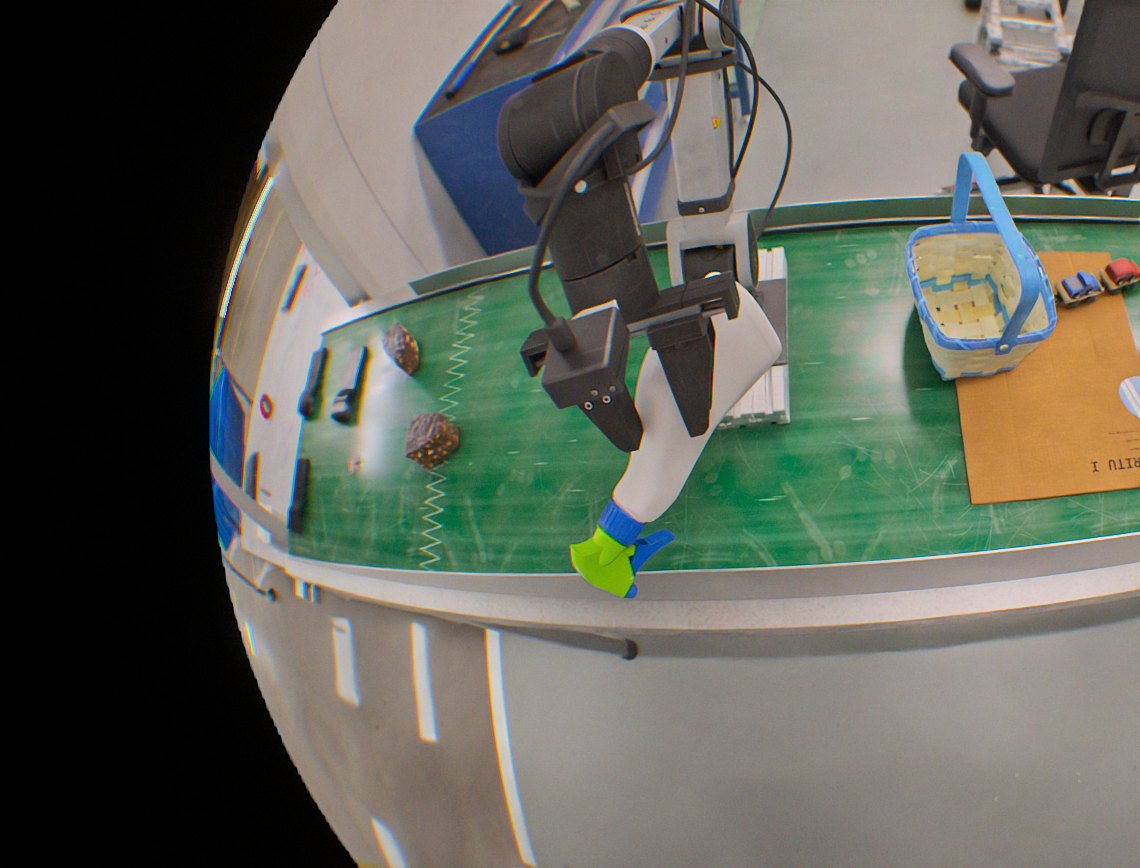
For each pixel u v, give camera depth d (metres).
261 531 0.563
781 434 0.746
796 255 0.855
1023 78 1.660
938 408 0.780
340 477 0.616
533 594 0.600
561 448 0.705
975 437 0.764
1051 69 1.700
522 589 0.567
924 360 0.805
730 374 0.415
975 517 0.728
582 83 0.224
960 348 0.681
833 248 0.865
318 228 0.549
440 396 0.708
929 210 0.884
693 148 0.528
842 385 0.780
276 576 1.056
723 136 0.543
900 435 0.761
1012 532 0.725
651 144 1.616
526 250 0.774
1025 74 1.671
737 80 1.943
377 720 1.043
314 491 0.588
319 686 0.966
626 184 0.286
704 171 0.547
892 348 0.808
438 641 1.250
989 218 0.910
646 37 0.297
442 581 0.539
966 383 0.792
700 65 0.463
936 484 0.740
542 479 0.685
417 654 1.209
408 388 0.704
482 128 0.953
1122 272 0.831
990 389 0.792
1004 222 0.612
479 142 0.986
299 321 0.825
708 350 0.349
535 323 0.775
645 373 0.381
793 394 0.769
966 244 0.783
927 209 0.881
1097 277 0.882
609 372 0.260
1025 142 1.529
